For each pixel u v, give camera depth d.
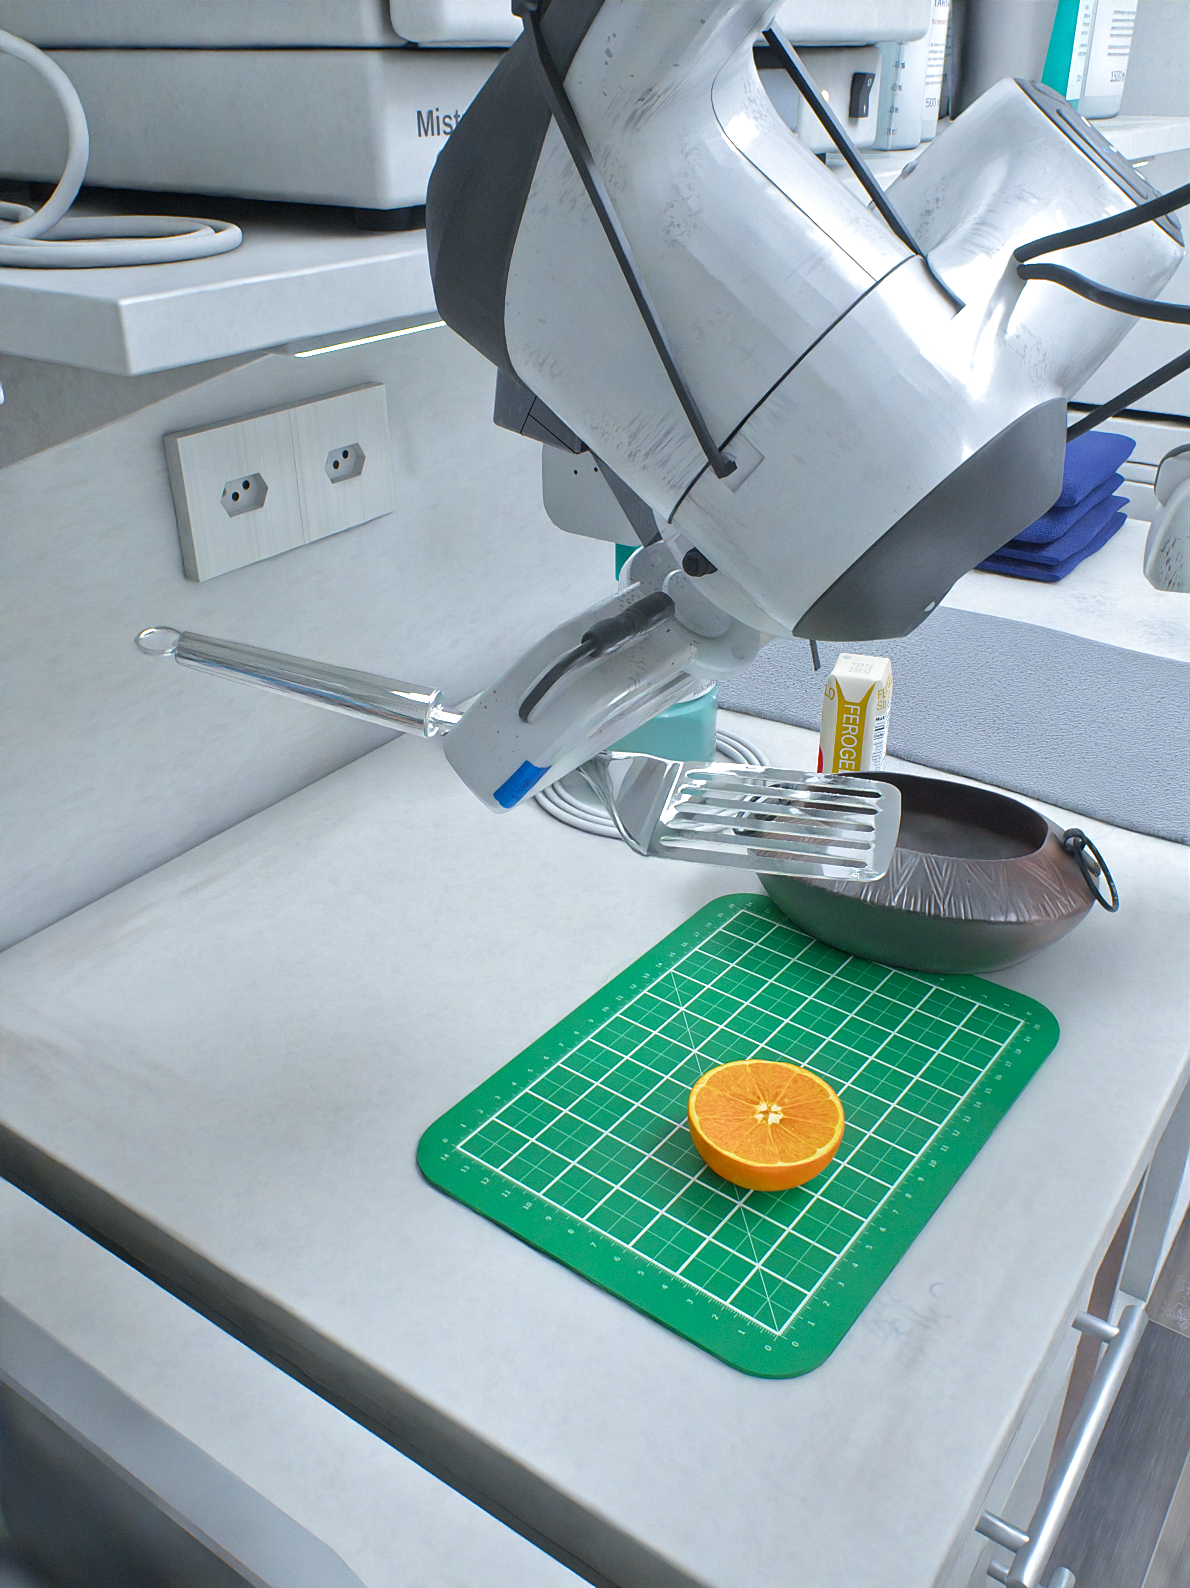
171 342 0.404
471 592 1.072
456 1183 0.626
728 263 0.326
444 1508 0.490
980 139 0.373
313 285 0.443
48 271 0.434
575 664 0.450
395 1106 0.676
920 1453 0.509
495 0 0.470
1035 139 0.361
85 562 0.773
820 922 0.754
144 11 0.521
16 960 0.785
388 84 0.477
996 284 0.344
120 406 0.588
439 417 0.985
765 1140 0.605
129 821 0.852
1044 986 0.761
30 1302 0.571
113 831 0.843
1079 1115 0.669
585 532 0.838
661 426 0.344
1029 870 0.724
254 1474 0.502
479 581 1.077
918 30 0.737
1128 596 1.297
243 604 0.880
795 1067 0.647
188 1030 0.729
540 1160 0.638
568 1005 0.747
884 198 0.366
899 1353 0.548
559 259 0.334
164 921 0.820
